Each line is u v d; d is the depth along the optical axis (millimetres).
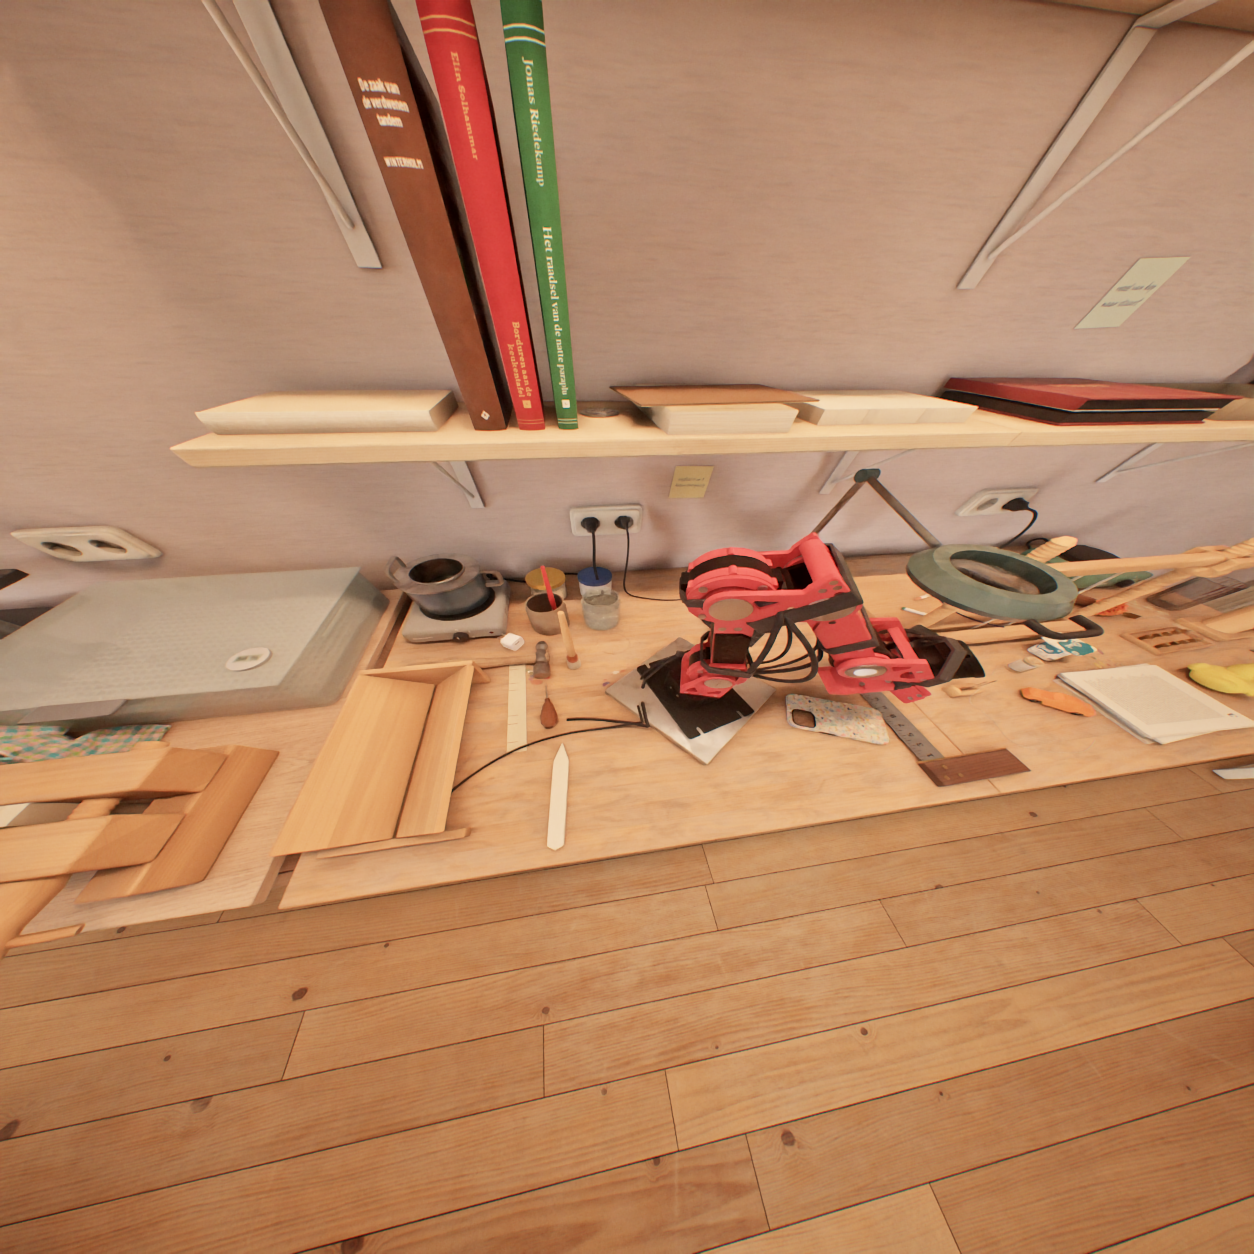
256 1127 664
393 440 309
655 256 355
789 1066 729
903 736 502
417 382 428
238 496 534
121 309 341
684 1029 765
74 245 303
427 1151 648
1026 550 865
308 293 347
